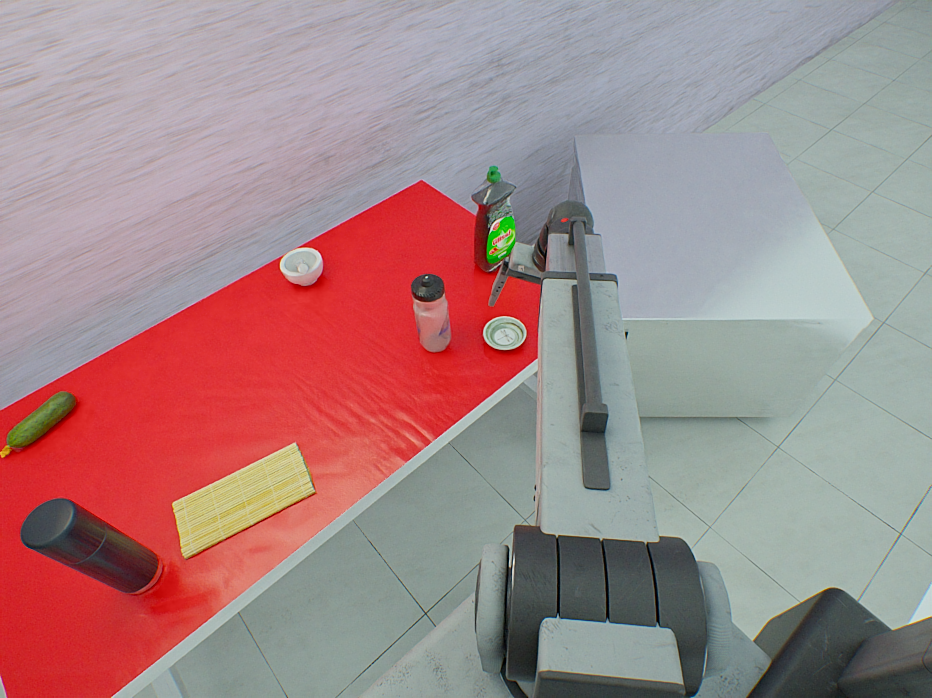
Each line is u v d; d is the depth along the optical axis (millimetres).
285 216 1489
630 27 2026
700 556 1597
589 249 744
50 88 987
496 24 1594
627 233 1635
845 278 1489
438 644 523
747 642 515
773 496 1701
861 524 1636
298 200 1487
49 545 718
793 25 2980
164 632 874
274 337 1252
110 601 906
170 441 1092
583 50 1922
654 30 2138
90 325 1295
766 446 1808
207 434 1099
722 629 375
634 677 340
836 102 3133
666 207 1704
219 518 980
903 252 2351
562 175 2296
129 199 1191
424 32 1447
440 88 1593
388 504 1731
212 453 1072
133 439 1098
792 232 1612
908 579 1535
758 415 1793
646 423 1878
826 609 521
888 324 2108
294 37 1228
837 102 3132
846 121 3006
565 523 422
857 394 1918
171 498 1016
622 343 582
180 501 1000
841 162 2771
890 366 1987
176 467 1056
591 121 2210
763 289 1474
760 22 2699
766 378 1625
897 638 445
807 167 2754
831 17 3280
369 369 1185
